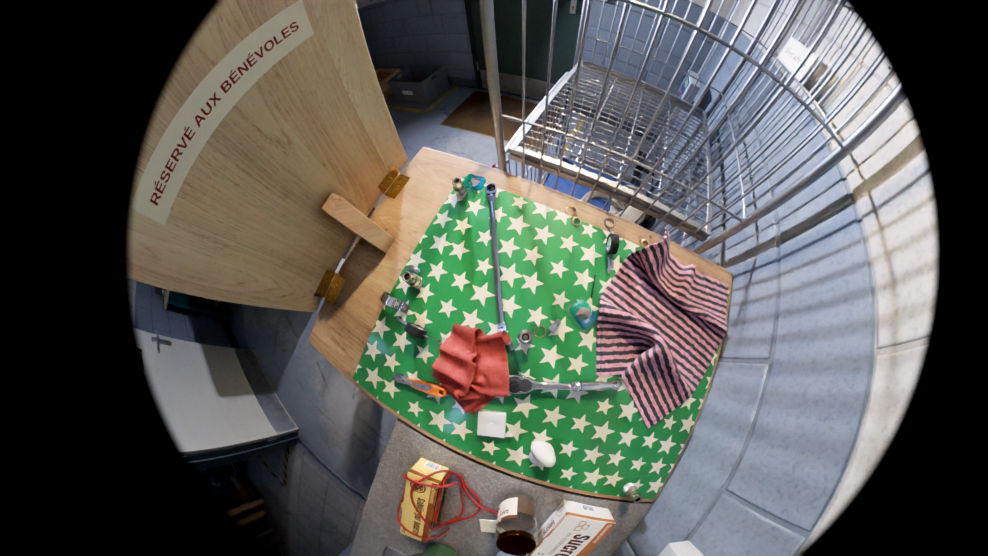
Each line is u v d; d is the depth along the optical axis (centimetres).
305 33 11.4
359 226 38.1
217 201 11.3
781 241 33.1
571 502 29.5
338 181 34.4
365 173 41.2
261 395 80.0
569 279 45.8
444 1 111.5
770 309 31.1
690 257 48.2
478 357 39.6
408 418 35.3
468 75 187.2
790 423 15.1
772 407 20.3
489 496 30.2
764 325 31.2
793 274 27.4
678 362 39.8
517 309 43.6
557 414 37.1
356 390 108.8
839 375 10.7
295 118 18.8
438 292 44.1
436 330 41.7
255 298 21.7
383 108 35.5
